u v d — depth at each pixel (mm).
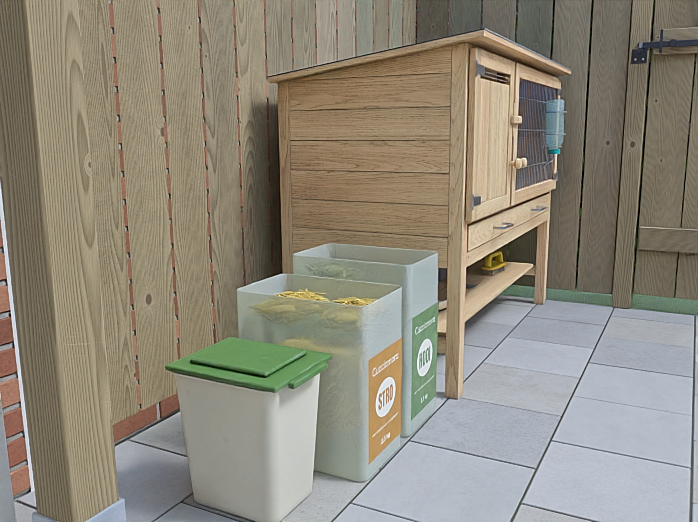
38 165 885
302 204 1904
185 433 1254
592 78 2605
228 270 1860
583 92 2630
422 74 1670
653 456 1461
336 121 1807
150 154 1557
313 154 1858
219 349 1282
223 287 1846
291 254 1953
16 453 1302
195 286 1740
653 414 1678
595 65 2592
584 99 2633
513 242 2869
